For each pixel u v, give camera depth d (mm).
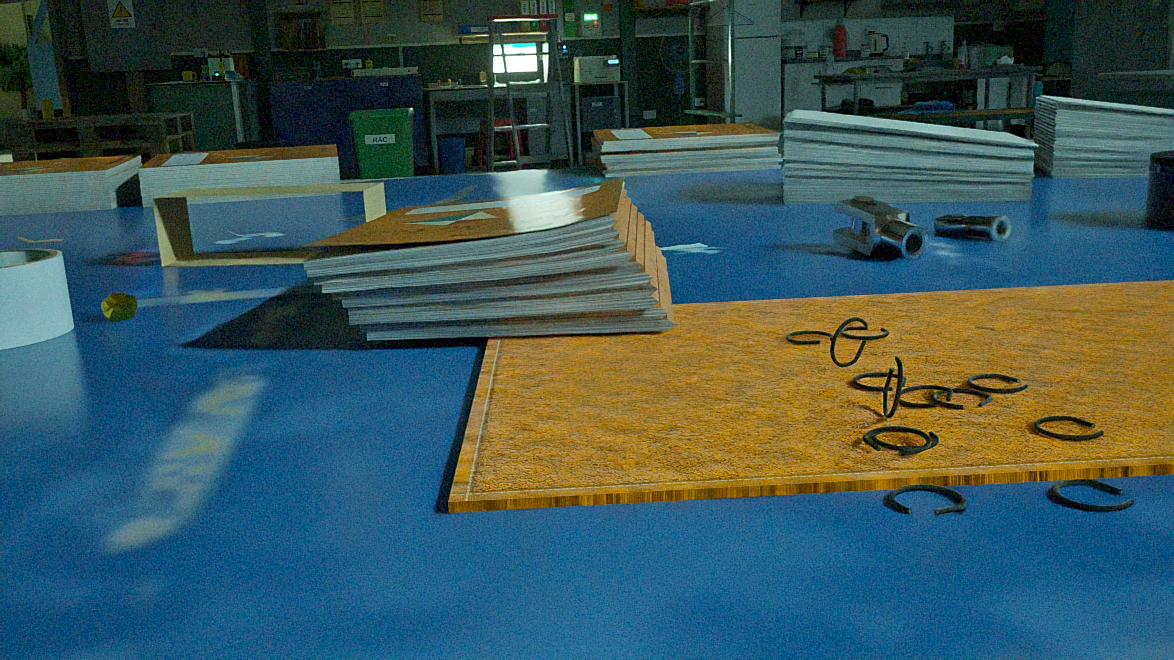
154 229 1134
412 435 458
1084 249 805
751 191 1238
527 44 10095
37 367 596
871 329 583
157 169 1333
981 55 8417
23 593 330
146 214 1266
